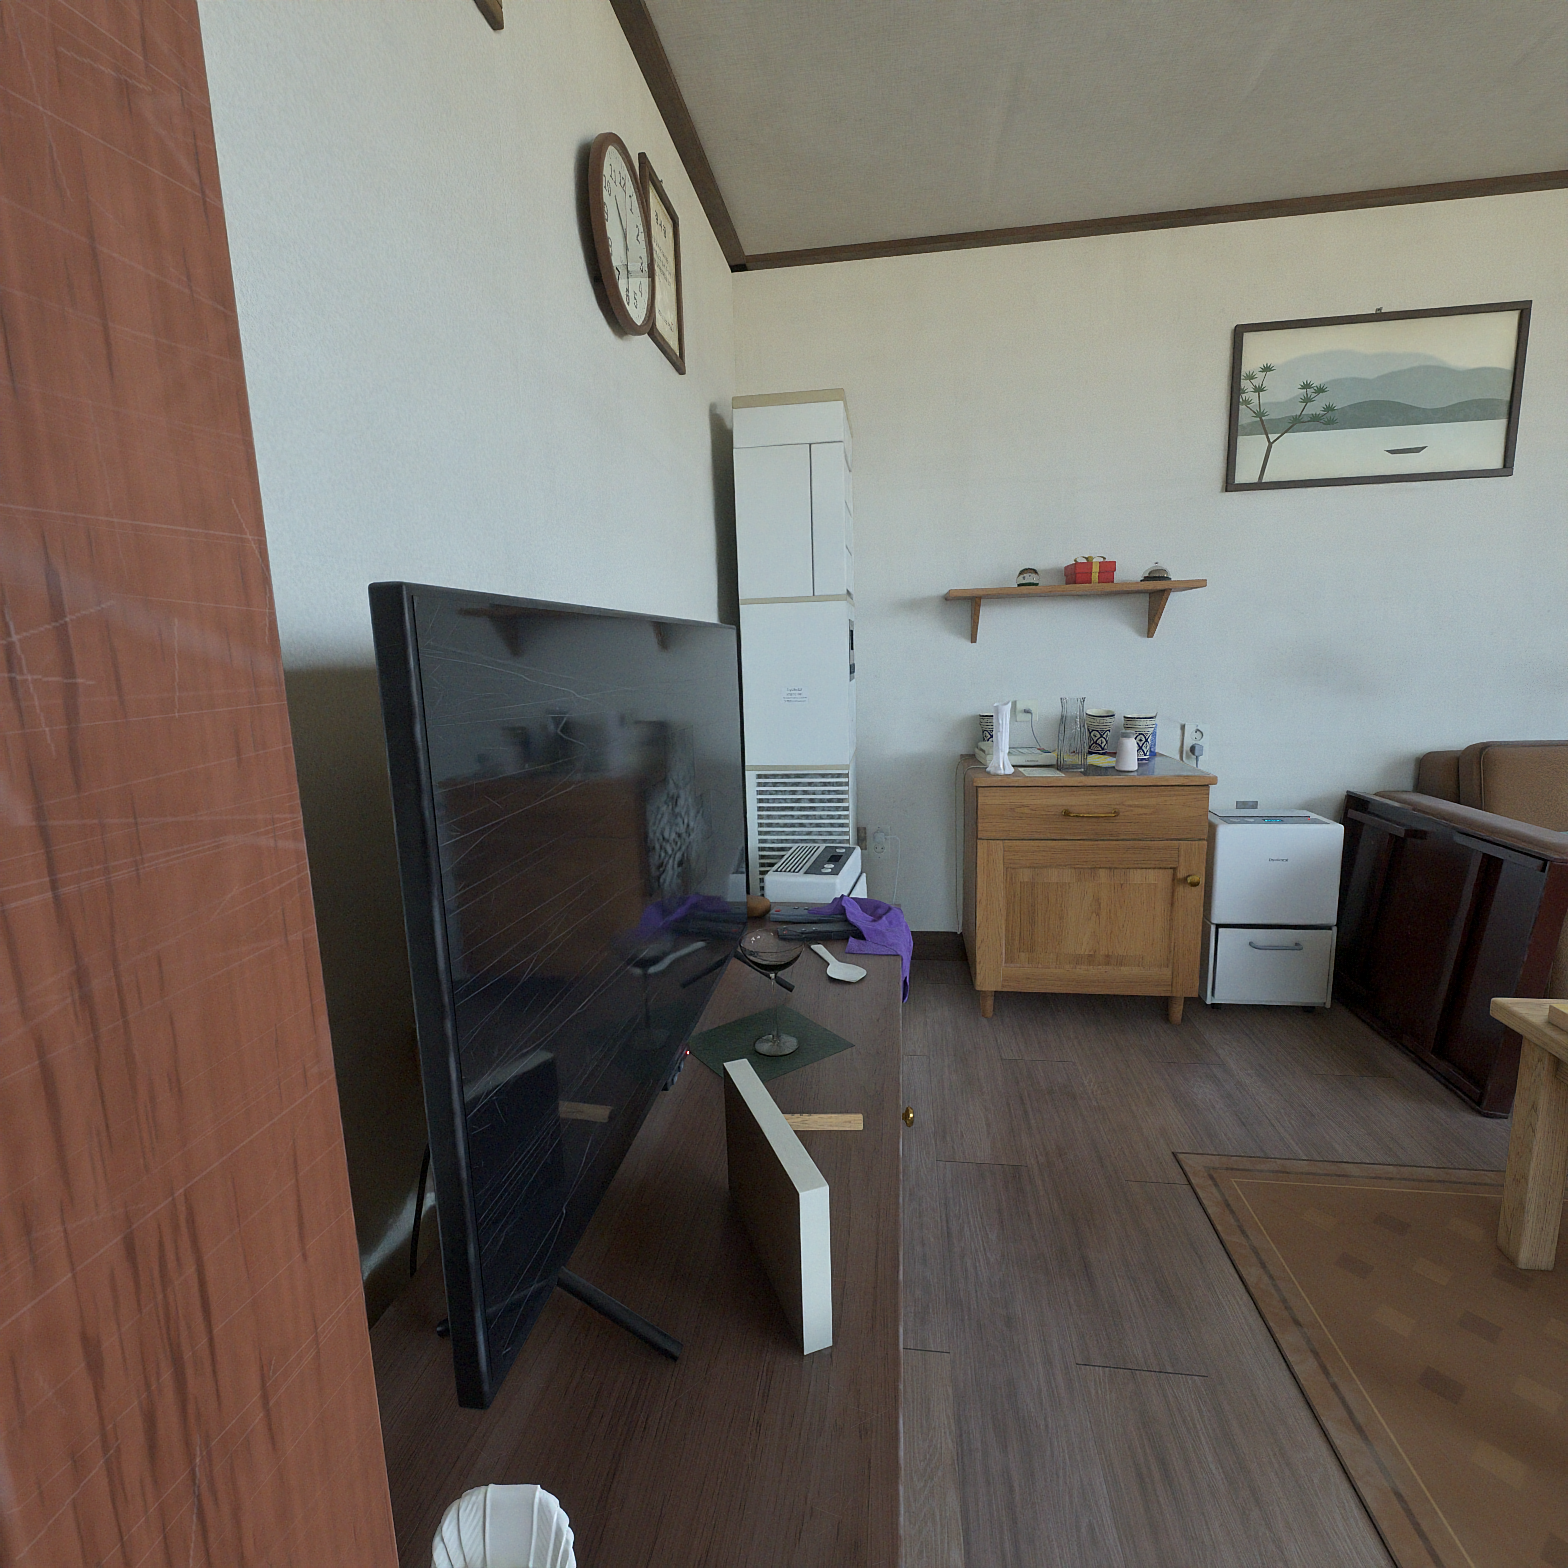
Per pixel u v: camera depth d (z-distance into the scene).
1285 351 2.330
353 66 0.770
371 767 0.790
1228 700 2.513
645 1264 0.767
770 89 1.732
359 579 0.774
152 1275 0.101
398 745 0.476
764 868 2.362
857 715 2.687
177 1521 0.104
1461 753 2.295
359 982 0.771
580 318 1.317
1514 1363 1.184
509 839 0.581
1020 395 2.456
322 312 0.727
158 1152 0.102
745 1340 0.679
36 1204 0.088
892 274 2.452
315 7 0.720
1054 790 2.164
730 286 2.498
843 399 2.118
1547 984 1.790
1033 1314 1.303
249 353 0.645
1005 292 2.415
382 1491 0.145
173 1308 0.104
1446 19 1.592
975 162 2.016
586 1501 0.553
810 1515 0.540
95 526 0.094
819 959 1.509
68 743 0.091
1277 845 2.221
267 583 0.120
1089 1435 1.101
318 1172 0.130
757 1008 1.310
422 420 0.878
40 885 0.088
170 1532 0.103
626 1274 0.755
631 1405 0.623
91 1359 0.093
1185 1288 1.345
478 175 0.999
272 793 0.121
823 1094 1.051
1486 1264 1.370
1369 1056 2.064
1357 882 2.403
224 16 0.623
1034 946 2.243
